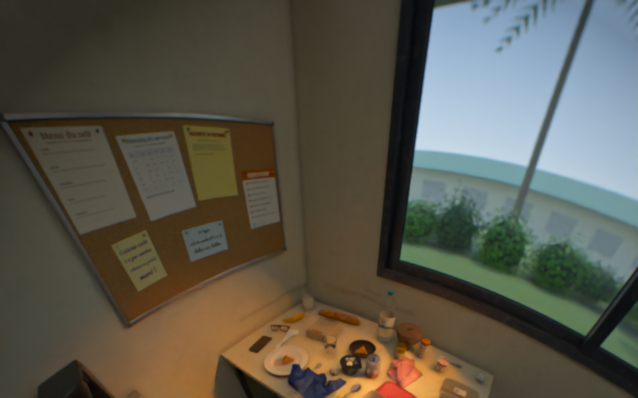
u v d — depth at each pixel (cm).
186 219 69.9
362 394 105.8
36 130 22.5
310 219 118.9
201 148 56.4
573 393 93.7
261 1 33.8
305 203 112.2
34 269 37.1
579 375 86.7
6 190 24.3
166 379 100.6
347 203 100.7
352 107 63.1
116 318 67.0
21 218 29.4
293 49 51.2
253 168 77.8
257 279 121.2
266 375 112.1
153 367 91.5
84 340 59.1
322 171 92.8
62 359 54.1
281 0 36.4
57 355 52.1
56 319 48.0
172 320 90.1
